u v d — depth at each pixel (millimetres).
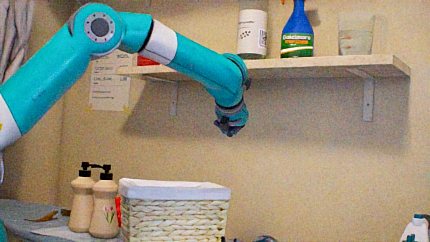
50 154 1797
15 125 680
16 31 1444
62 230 1153
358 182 1138
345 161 1161
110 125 1666
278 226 1257
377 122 1121
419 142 1059
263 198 1290
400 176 1079
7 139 676
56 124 1816
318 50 1224
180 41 825
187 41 836
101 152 1685
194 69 846
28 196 1719
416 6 1081
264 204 1287
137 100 1596
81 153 1750
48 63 711
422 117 1059
